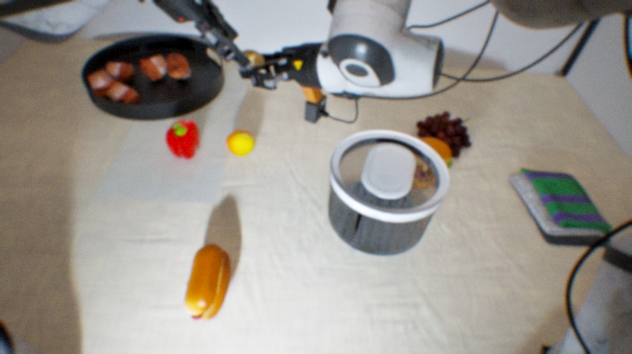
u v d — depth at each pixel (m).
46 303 0.721
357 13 0.467
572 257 0.883
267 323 0.726
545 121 1.242
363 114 1.196
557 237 0.896
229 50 0.615
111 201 0.894
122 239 0.827
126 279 0.765
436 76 0.533
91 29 1.348
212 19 0.602
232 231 0.862
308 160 1.037
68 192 0.902
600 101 1.270
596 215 0.919
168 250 0.817
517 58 1.413
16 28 0.447
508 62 1.424
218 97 1.199
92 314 0.713
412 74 0.524
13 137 1.012
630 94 1.156
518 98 1.324
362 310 0.758
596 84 1.292
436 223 0.921
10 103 1.104
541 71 1.450
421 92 0.558
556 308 0.793
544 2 0.303
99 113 1.104
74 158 0.977
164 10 0.568
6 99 1.115
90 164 0.967
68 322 0.701
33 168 0.944
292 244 0.850
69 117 1.082
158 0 0.556
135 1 1.279
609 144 1.184
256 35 1.358
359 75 0.516
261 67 0.673
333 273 0.809
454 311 0.771
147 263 0.792
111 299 0.735
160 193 0.920
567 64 1.410
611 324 0.422
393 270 0.824
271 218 0.894
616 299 0.426
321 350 0.700
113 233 0.835
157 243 0.826
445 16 1.305
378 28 0.464
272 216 0.899
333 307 0.757
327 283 0.792
